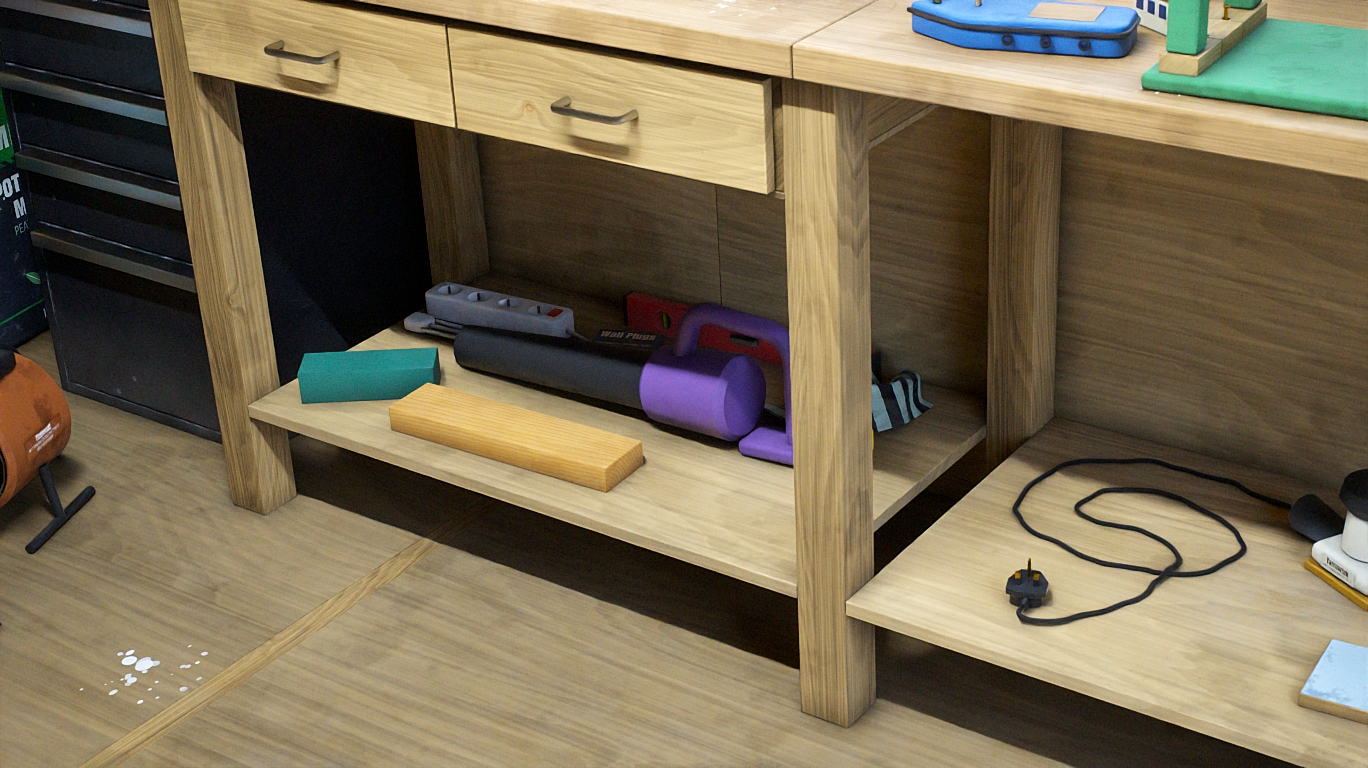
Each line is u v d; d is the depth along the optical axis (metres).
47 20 3.295
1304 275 2.716
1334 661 2.421
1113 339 2.920
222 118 3.003
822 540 2.597
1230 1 2.206
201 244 3.082
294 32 2.763
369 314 3.558
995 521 2.766
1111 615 2.559
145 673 2.893
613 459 2.887
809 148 2.373
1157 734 2.659
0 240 3.750
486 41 2.571
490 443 2.970
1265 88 2.044
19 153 3.426
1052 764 2.616
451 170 3.430
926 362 3.124
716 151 2.430
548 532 3.170
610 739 2.706
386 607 3.009
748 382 2.951
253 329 3.146
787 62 2.306
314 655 2.911
